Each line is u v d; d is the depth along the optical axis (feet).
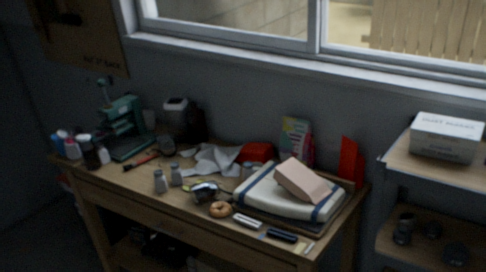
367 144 5.796
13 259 9.429
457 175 4.298
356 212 6.211
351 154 5.657
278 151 6.708
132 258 8.310
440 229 5.291
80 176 7.103
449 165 4.448
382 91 5.272
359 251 6.985
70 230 10.164
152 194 6.037
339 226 5.378
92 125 9.054
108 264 8.459
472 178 4.249
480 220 5.537
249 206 5.588
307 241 5.169
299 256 5.003
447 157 4.505
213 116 7.032
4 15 8.534
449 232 5.424
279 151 6.698
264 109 6.393
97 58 7.702
